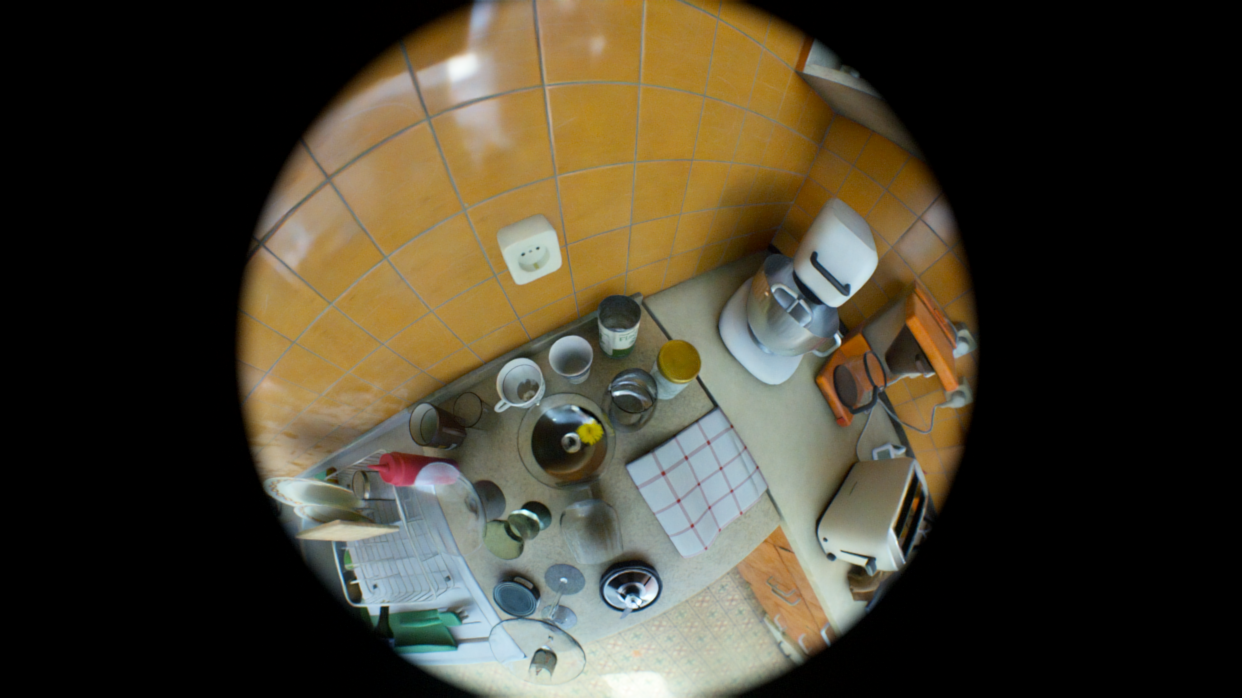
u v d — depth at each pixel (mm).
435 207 157
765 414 394
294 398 139
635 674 411
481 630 171
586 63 99
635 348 464
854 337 361
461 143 121
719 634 526
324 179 58
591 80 117
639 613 215
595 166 214
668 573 258
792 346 311
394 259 165
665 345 338
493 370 423
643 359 453
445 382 387
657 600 213
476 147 132
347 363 197
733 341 439
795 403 400
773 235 592
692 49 95
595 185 237
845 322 467
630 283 454
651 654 497
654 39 84
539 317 398
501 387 374
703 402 410
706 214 373
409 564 220
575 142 176
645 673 412
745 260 611
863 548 128
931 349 123
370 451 328
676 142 216
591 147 189
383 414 329
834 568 187
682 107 167
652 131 192
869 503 173
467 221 193
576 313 447
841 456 323
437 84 65
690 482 325
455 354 347
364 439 319
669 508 296
